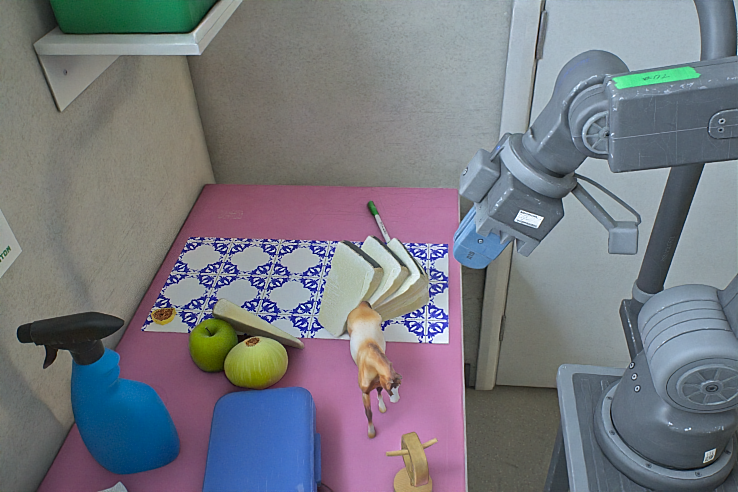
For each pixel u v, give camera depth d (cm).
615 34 118.9
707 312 55.3
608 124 44.1
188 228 128.6
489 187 54.1
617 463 63.4
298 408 83.2
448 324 104.0
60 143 87.4
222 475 76.0
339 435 88.4
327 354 100.2
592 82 45.9
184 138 130.1
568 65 49.6
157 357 101.3
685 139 43.3
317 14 121.8
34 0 81.2
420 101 131.0
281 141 140.3
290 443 79.1
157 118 117.3
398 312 105.2
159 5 79.1
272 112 136.0
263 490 74.2
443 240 121.9
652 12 115.9
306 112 135.2
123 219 105.6
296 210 132.0
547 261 154.4
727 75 41.0
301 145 140.5
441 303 107.9
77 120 91.4
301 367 98.4
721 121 42.0
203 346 94.7
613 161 45.2
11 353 78.6
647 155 44.5
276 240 123.8
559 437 79.2
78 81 90.5
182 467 85.5
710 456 59.7
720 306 56.0
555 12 117.5
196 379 97.4
